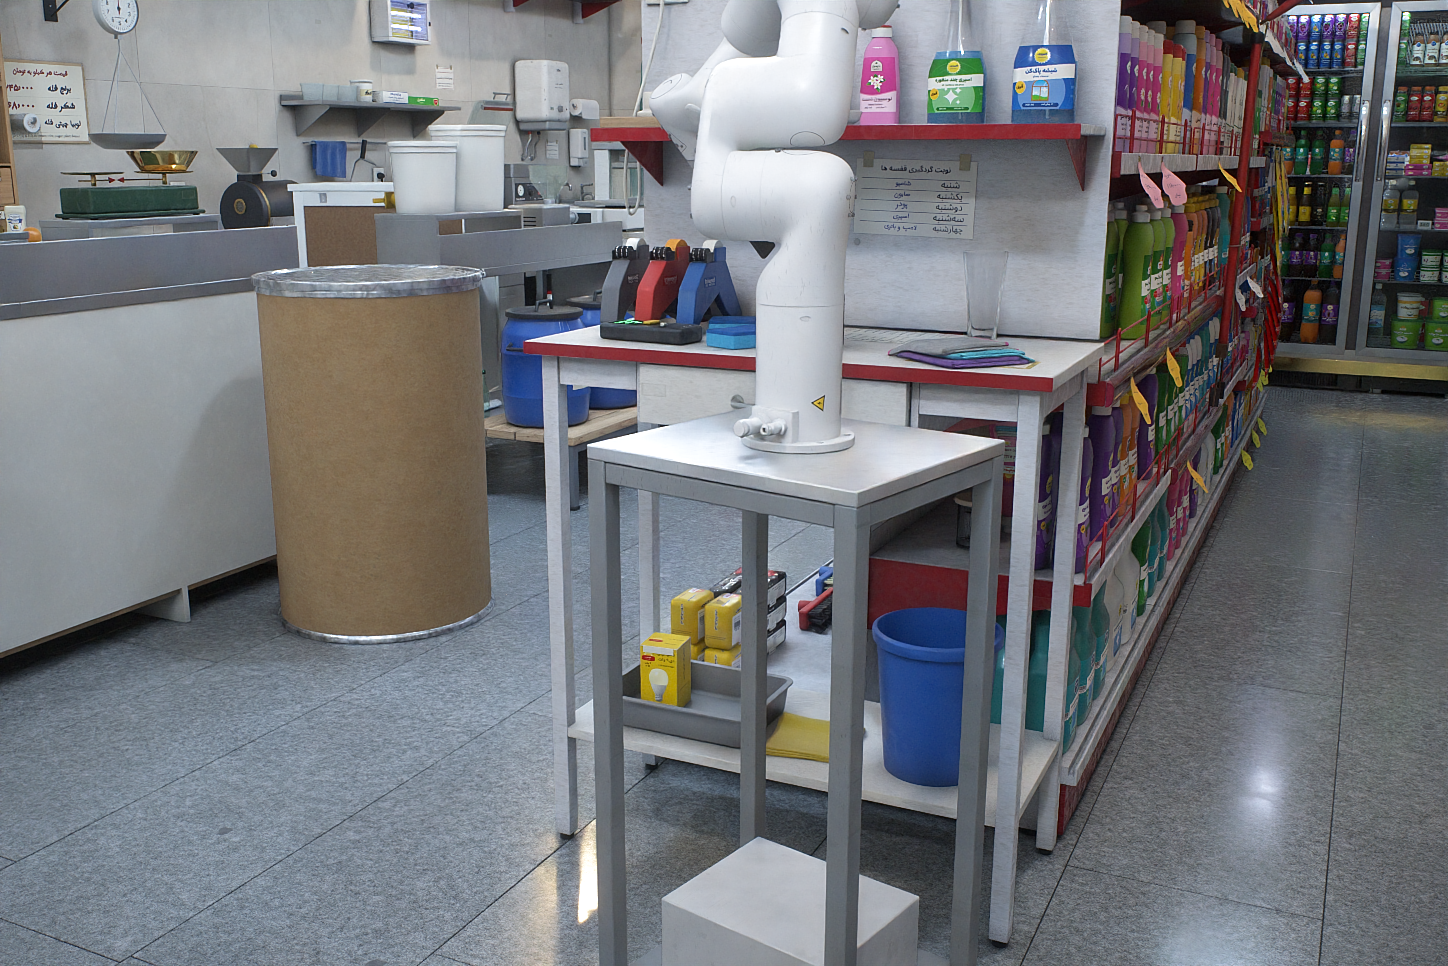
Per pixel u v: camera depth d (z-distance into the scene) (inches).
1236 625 139.38
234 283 141.12
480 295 228.49
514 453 220.73
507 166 295.59
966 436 60.37
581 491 195.58
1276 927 84.45
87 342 125.70
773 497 52.90
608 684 60.70
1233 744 111.02
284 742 111.47
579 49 354.23
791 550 166.22
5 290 117.30
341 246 223.84
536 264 206.15
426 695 121.33
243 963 80.70
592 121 363.73
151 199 132.53
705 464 54.85
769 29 66.40
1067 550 88.00
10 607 121.20
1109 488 101.21
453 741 111.72
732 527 176.55
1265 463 213.57
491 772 106.08
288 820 98.29
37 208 215.71
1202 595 149.00
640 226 232.31
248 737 112.41
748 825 72.18
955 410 76.45
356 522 131.44
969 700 62.10
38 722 115.23
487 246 194.31
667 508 186.13
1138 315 107.80
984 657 61.23
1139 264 107.16
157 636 136.17
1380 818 98.41
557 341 86.64
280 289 127.79
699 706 96.53
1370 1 262.37
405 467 131.35
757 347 57.71
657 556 102.88
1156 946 82.49
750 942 61.18
